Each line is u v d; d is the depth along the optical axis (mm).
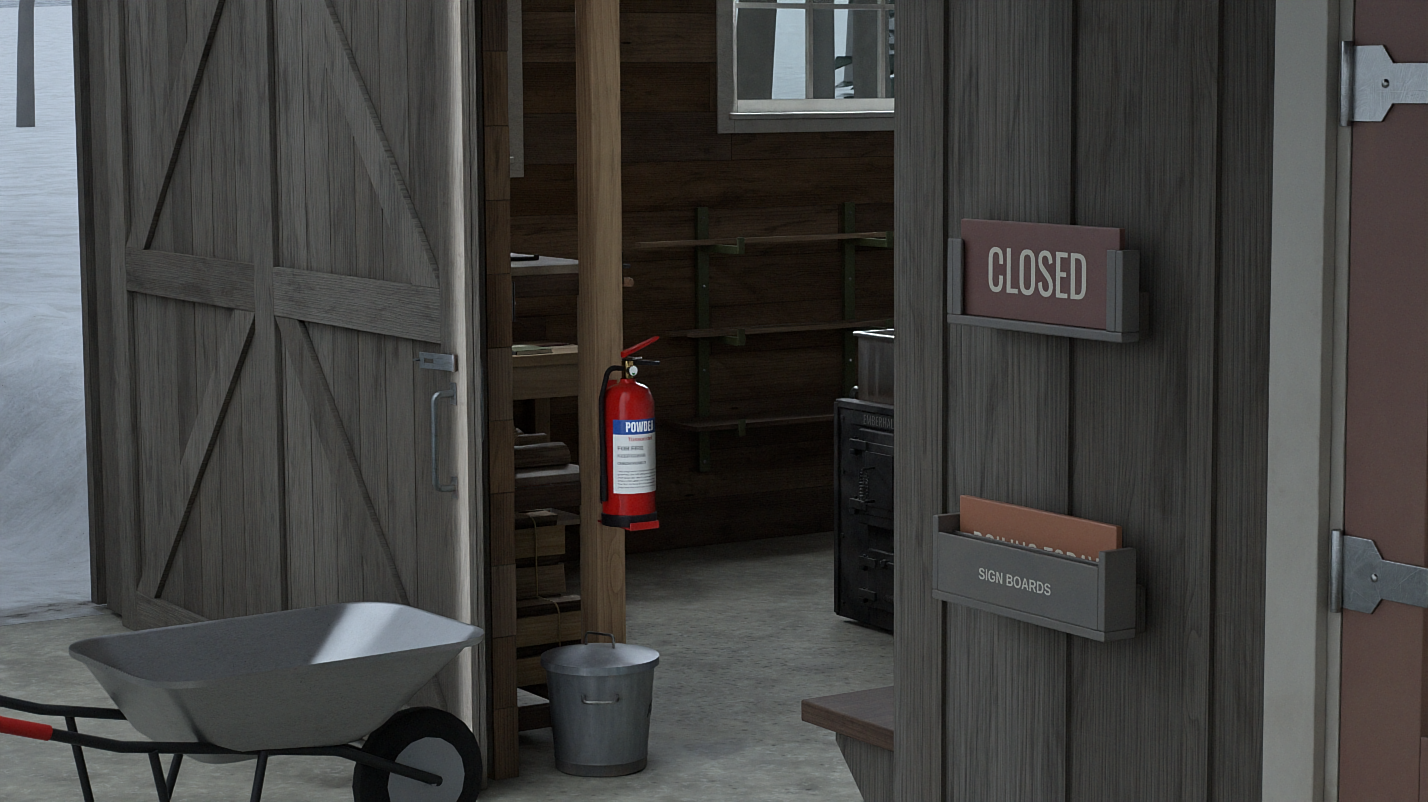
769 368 10691
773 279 10662
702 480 10569
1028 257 3244
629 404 7183
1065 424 3283
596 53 7215
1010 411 3383
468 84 6629
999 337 3392
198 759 5901
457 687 6857
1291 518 2939
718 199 10488
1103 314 3134
